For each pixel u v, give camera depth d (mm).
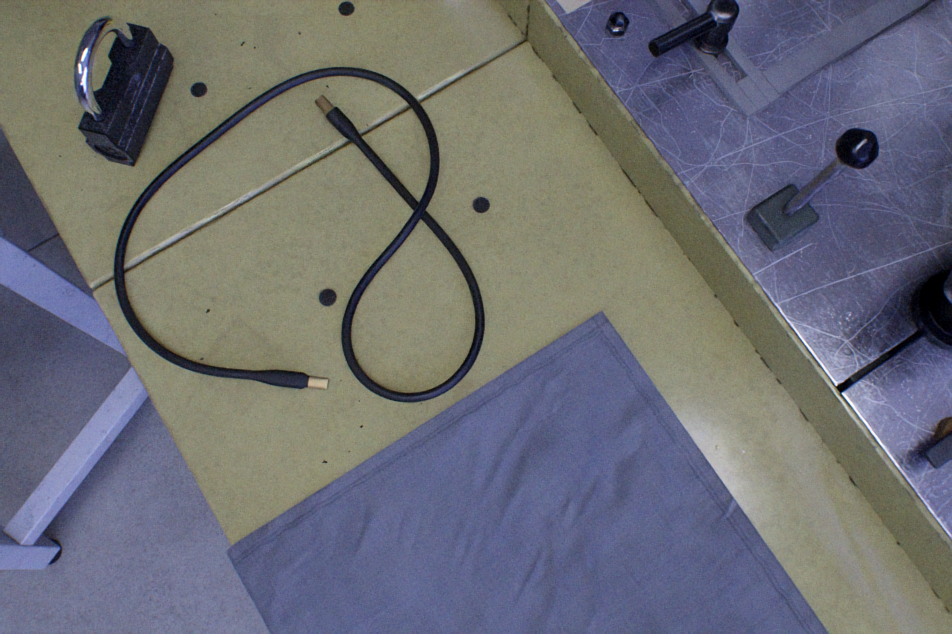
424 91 662
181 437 594
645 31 607
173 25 675
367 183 642
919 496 528
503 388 603
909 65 602
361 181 642
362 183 642
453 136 652
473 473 588
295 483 586
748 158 583
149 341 604
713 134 588
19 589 1311
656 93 595
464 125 654
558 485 586
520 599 567
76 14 677
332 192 640
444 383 598
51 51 668
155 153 647
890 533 580
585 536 577
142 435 1370
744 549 576
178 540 1330
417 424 597
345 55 669
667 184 591
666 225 631
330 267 625
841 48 598
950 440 514
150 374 605
